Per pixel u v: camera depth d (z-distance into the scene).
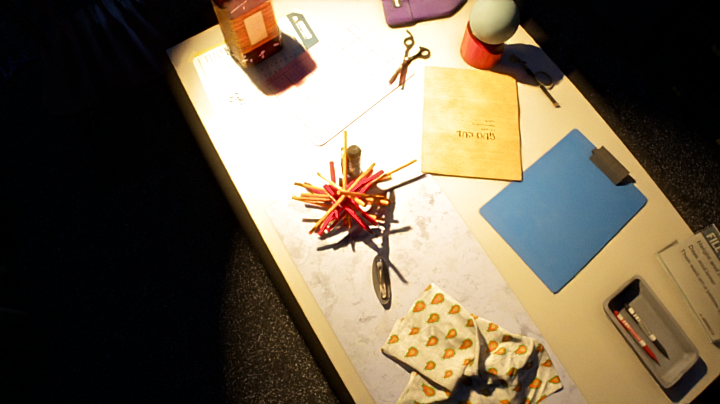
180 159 1.822
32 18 2.112
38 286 1.640
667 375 0.831
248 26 0.967
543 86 1.055
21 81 1.973
